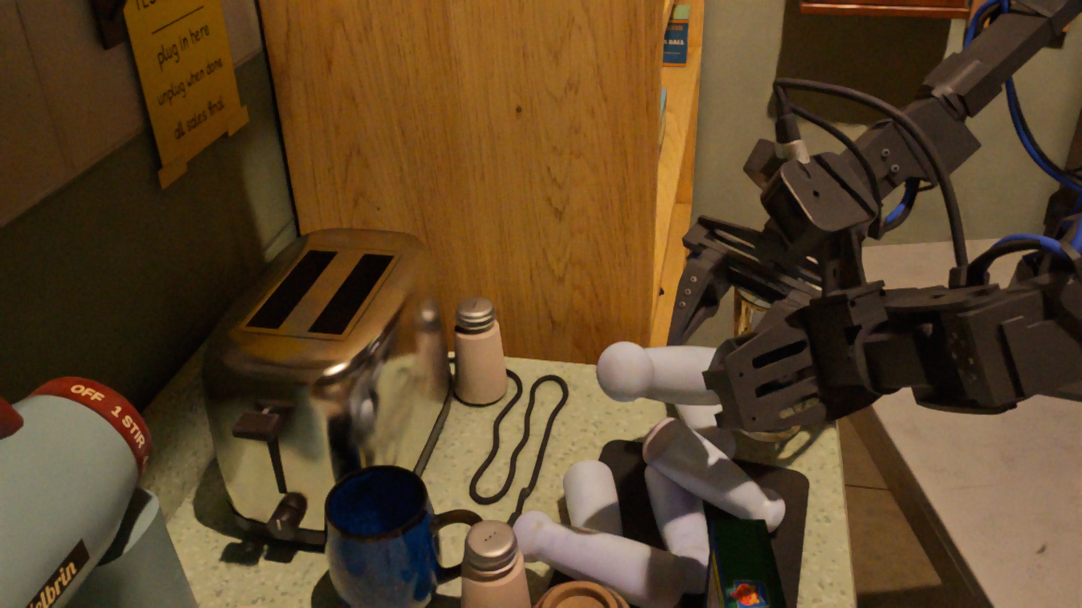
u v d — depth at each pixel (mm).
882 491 2112
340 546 684
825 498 843
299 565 795
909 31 1965
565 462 896
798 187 489
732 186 2232
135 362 814
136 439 519
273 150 1034
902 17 1820
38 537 436
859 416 951
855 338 494
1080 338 407
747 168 664
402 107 991
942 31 1951
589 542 700
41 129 676
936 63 1988
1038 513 782
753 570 604
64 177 705
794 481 859
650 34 897
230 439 759
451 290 1103
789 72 2063
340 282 832
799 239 491
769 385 534
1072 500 794
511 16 915
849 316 487
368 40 958
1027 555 744
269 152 1025
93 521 469
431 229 1064
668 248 2040
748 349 498
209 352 750
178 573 581
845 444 2253
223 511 853
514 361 1041
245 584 778
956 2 1786
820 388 515
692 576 729
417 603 716
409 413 828
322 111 1012
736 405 492
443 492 866
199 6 854
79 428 485
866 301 491
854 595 751
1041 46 740
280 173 1055
